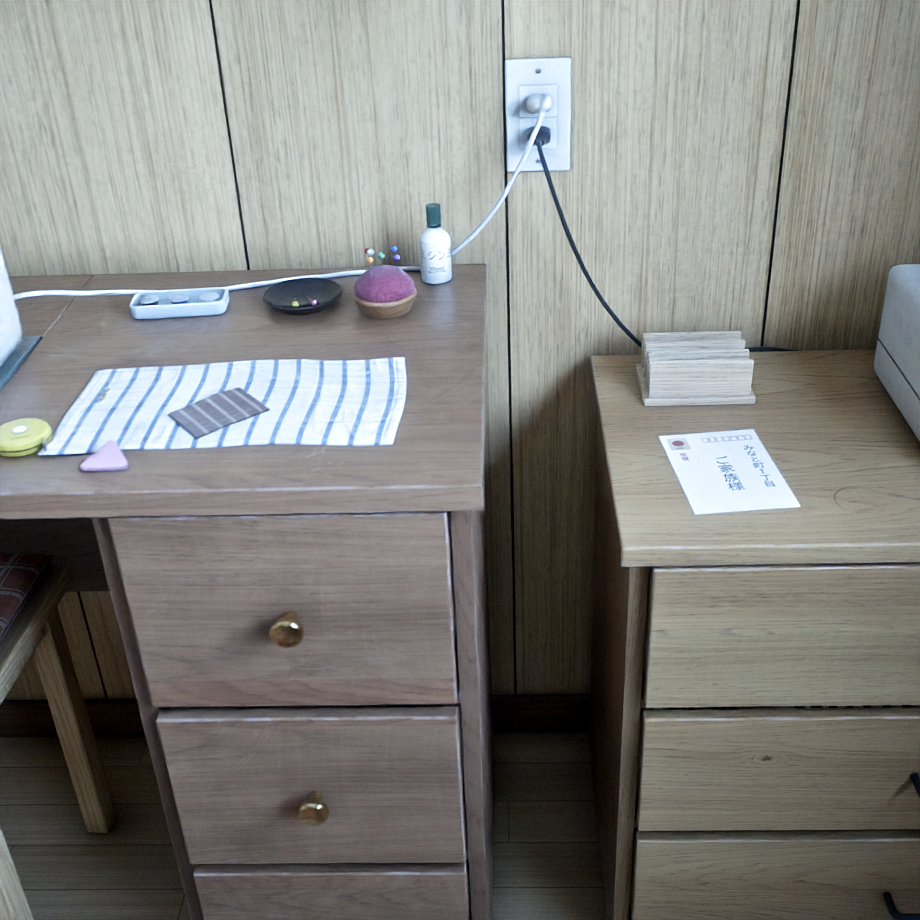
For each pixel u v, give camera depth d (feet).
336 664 3.418
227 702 3.509
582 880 5.005
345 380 3.623
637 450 3.993
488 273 4.556
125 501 3.116
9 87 4.224
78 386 3.664
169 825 3.882
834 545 3.470
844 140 4.249
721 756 3.931
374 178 4.368
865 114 4.198
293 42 4.117
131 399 3.565
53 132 4.307
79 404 3.544
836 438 4.012
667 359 4.277
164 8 4.067
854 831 4.165
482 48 4.111
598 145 4.281
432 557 3.205
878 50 4.081
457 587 3.327
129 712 5.784
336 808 3.740
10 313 3.796
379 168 4.347
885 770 3.946
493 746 5.720
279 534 3.177
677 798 4.042
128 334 4.004
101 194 4.427
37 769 5.702
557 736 5.762
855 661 3.697
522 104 4.182
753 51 4.093
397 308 4.004
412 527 3.154
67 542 5.098
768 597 3.571
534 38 4.089
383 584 3.258
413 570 3.230
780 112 4.202
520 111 4.196
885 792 4.001
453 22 4.068
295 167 4.353
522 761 5.625
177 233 4.502
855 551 3.477
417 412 3.426
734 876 4.247
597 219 4.430
